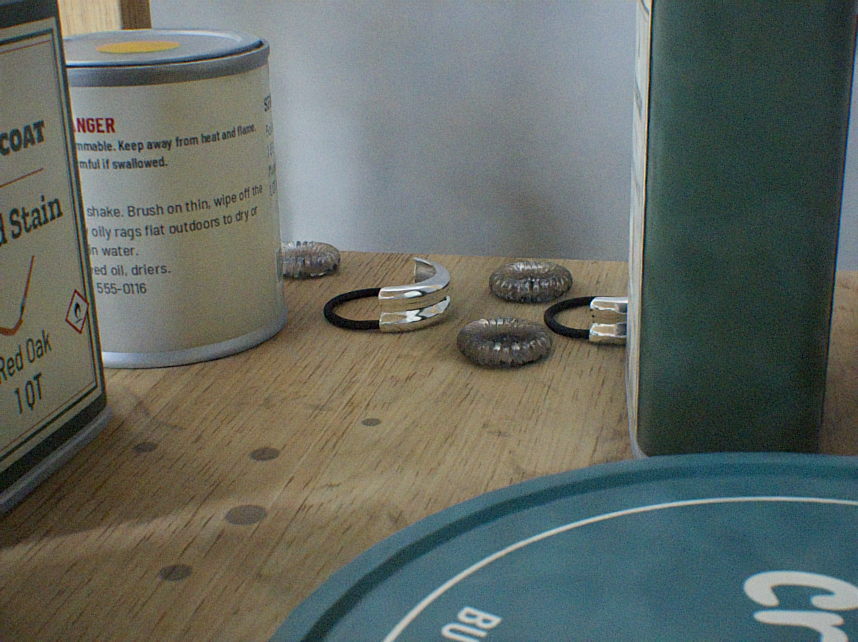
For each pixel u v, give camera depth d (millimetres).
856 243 788
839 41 359
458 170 825
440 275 558
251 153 515
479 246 840
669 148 375
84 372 443
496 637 205
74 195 430
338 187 846
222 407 477
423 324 549
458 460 430
